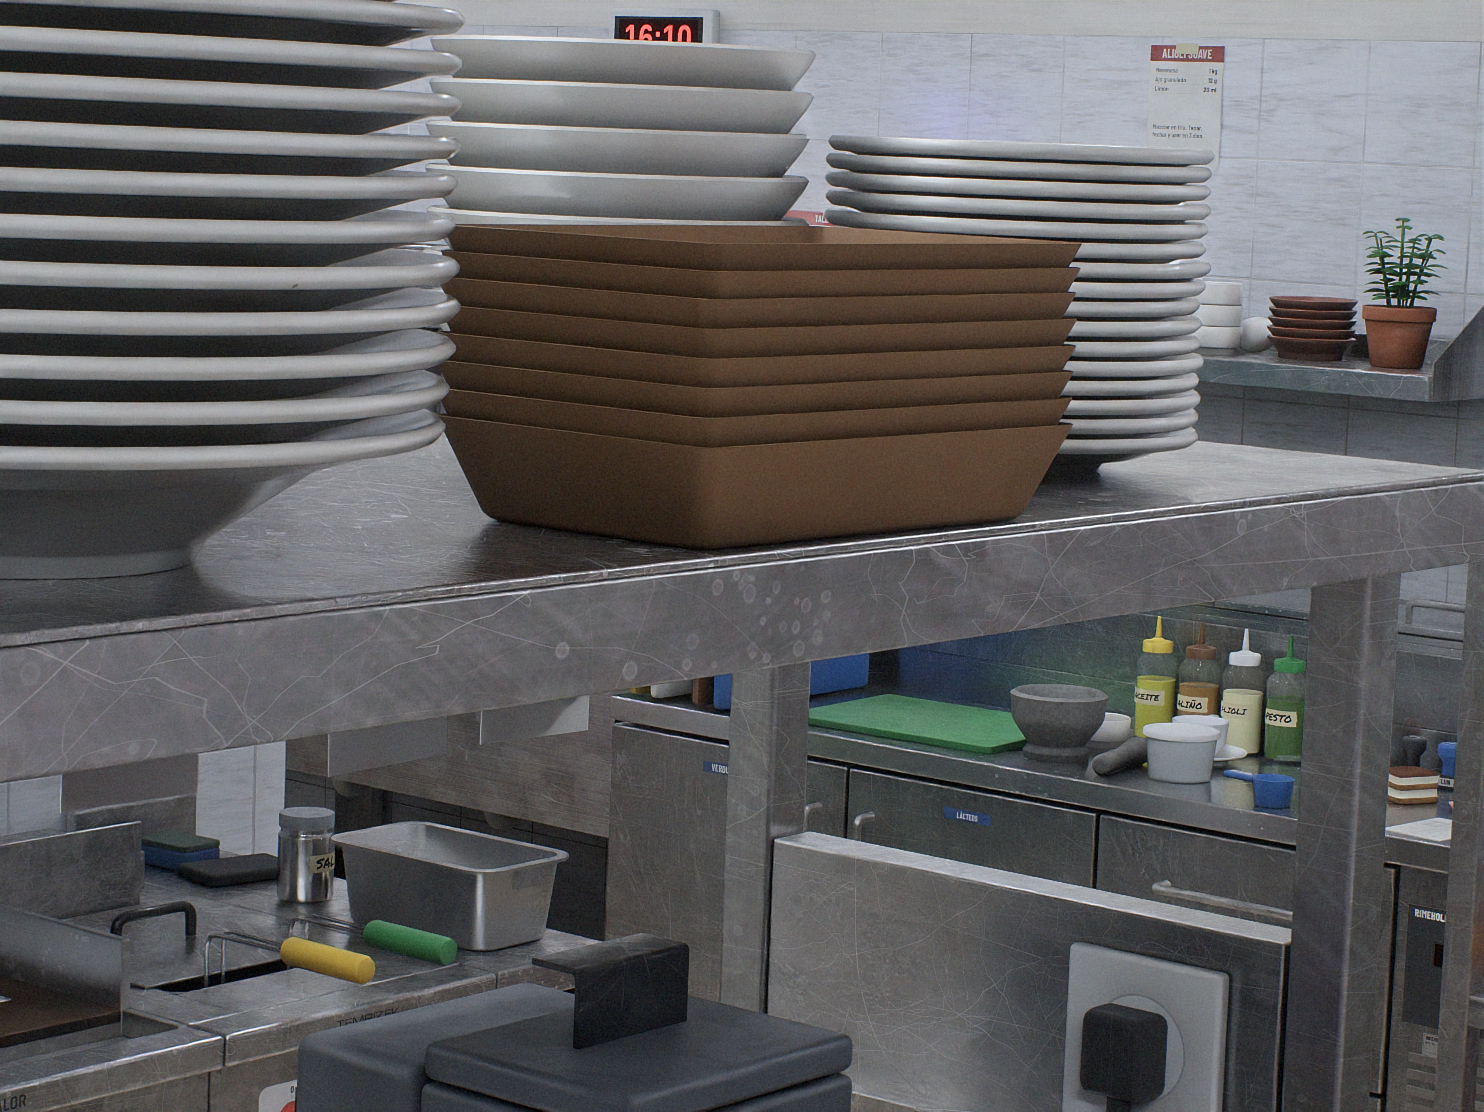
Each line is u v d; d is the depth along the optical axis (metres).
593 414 1.148
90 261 0.960
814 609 1.174
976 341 1.218
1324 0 5.769
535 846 4.070
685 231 1.285
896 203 1.409
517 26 6.940
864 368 1.172
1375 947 1.561
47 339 0.946
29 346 0.954
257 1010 3.677
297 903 4.173
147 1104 3.530
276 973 3.834
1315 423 5.835
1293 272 5.842
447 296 1.075
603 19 6.792
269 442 1.126
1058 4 6.108
